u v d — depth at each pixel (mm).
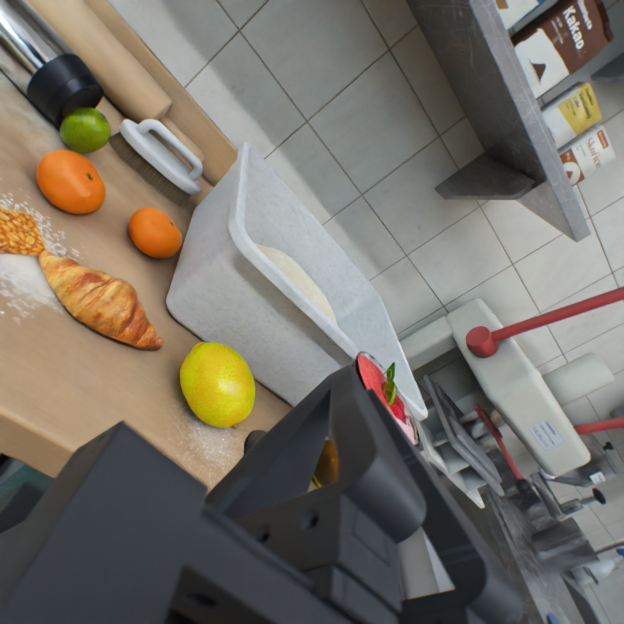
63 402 315
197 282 457
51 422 299
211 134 809
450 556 99
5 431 286
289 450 113
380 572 71
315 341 508
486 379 870
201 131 805
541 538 1491
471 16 529
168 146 791
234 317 482
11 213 359
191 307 472
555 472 985
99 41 625
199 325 490
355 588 65
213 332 498
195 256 502
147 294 477
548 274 1064
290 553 71
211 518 55
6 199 383
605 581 1860
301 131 844
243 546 53
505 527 1293
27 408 290
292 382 562
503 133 700
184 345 480
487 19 523
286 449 112
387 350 750
